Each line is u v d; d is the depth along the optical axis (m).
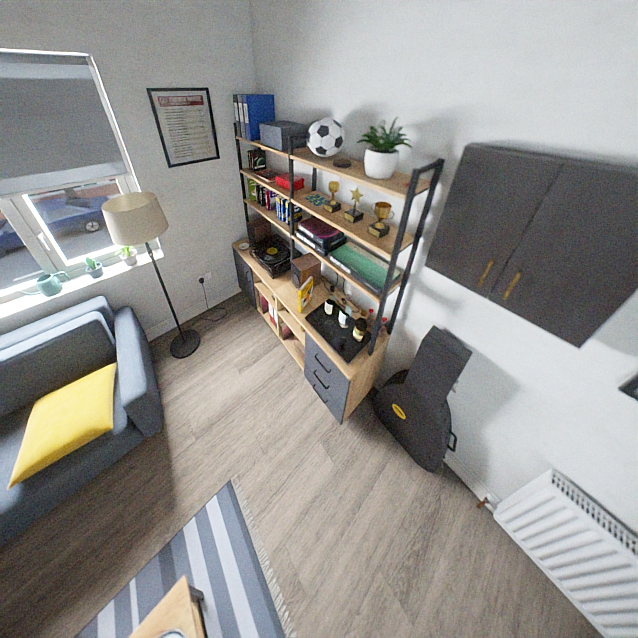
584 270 0.713
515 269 0.851
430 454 1.387
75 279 1.775
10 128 1.284
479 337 1.120
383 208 1.190
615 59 0.614
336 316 1.662
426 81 0.976
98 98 1.462
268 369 2.028
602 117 0.657
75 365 1.540
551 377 0.937
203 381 1.948
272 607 1.101
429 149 1.046
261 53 1.808
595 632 1.051
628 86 0.611
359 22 1.126
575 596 1.027
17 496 1.137
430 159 1.055
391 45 1.042
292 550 1.239
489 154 0.812
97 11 1.288
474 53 0.831
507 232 0.837
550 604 1.108
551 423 0.986
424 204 1.087
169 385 1.923
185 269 2.231
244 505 1.372
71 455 1.260
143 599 1.119
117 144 1.602
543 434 1.024
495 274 0.908
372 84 1.167
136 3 1.371
